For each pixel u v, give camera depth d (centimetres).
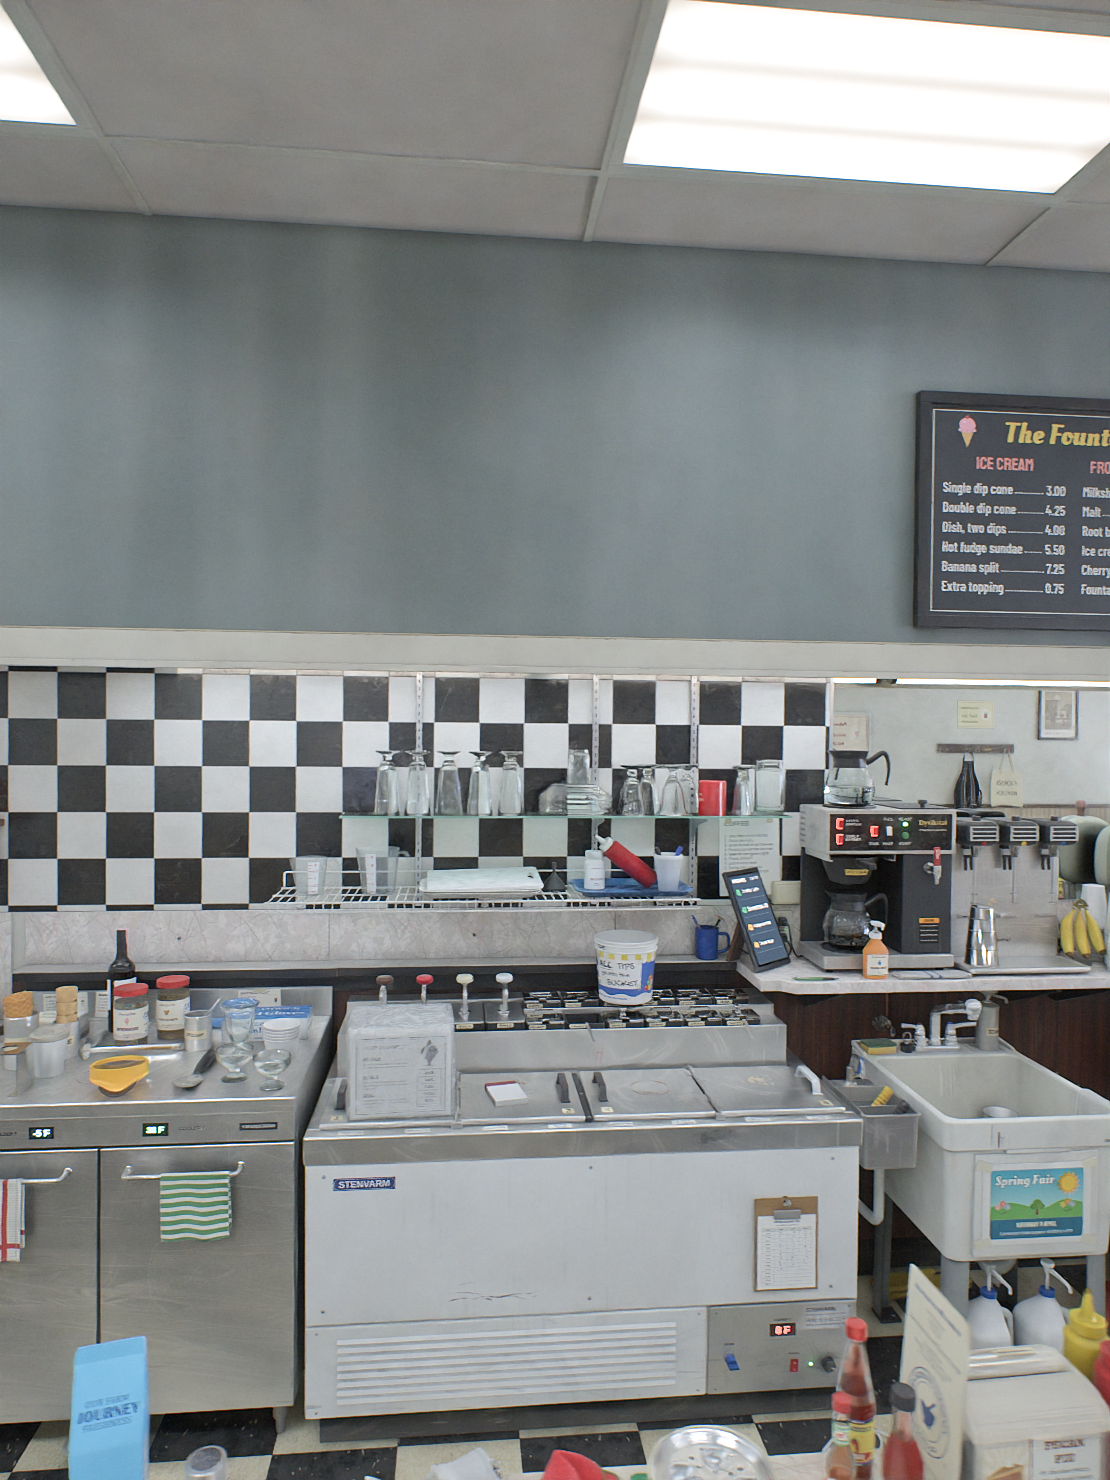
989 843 283.8
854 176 236.5
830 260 275.4
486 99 208.6
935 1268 311.5
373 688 291.4
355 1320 227.0
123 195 247.6
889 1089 255.6
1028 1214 242.6
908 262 277.7
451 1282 229.2
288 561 261.4
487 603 267.1
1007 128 217.3
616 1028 270.2
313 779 290.0
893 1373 260.0
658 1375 234.6
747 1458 124.9
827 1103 244.0
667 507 271.8
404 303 263.4
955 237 264.7
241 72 200.8
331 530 262.5
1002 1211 241.9
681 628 272.8
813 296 275.0
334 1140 225.2
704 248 271.6
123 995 254.8
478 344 265.6
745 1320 236.9
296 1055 251.8
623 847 285.7
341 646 263.3
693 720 300.4
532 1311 231.3
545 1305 231.6
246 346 259.4
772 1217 235.2
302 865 278.2
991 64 196.6
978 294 280.0
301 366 260.9
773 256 273.7
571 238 267.0
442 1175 228.5
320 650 262.7
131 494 257.0
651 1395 234.8
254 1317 224.9
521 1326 231.3
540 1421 238.0
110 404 256.1
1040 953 296.4
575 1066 268.8
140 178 239.7
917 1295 132.0
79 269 254.7
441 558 265.6
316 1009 287.9
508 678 295.6
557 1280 231.8
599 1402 239.5
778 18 184.5
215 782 287.1
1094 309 283.7
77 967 279.7
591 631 270.2
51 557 255.2
